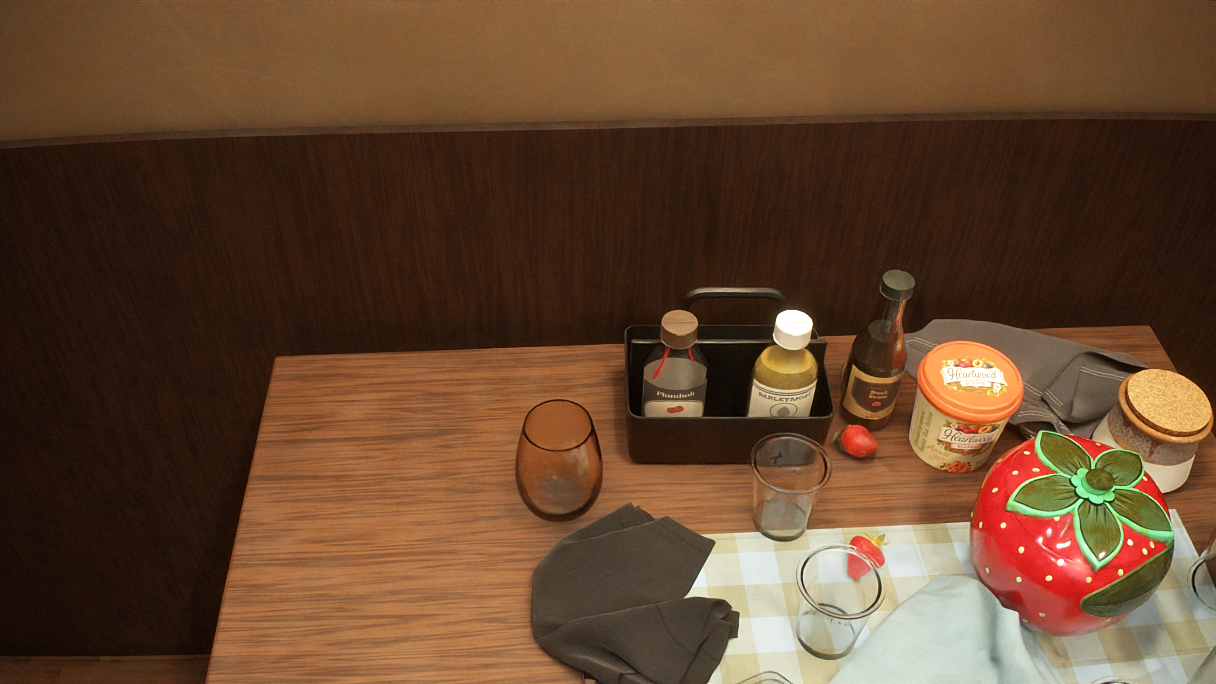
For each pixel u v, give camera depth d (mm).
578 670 1028
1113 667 1037
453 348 1393
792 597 1091
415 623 1061
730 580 1104
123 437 1463
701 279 1342
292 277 1291
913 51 1159
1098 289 1405
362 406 1270
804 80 1174
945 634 1042
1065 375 1302
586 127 1179
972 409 1133
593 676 1023
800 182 1249
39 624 1768
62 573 1670
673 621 1044
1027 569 972
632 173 1223
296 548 1122
